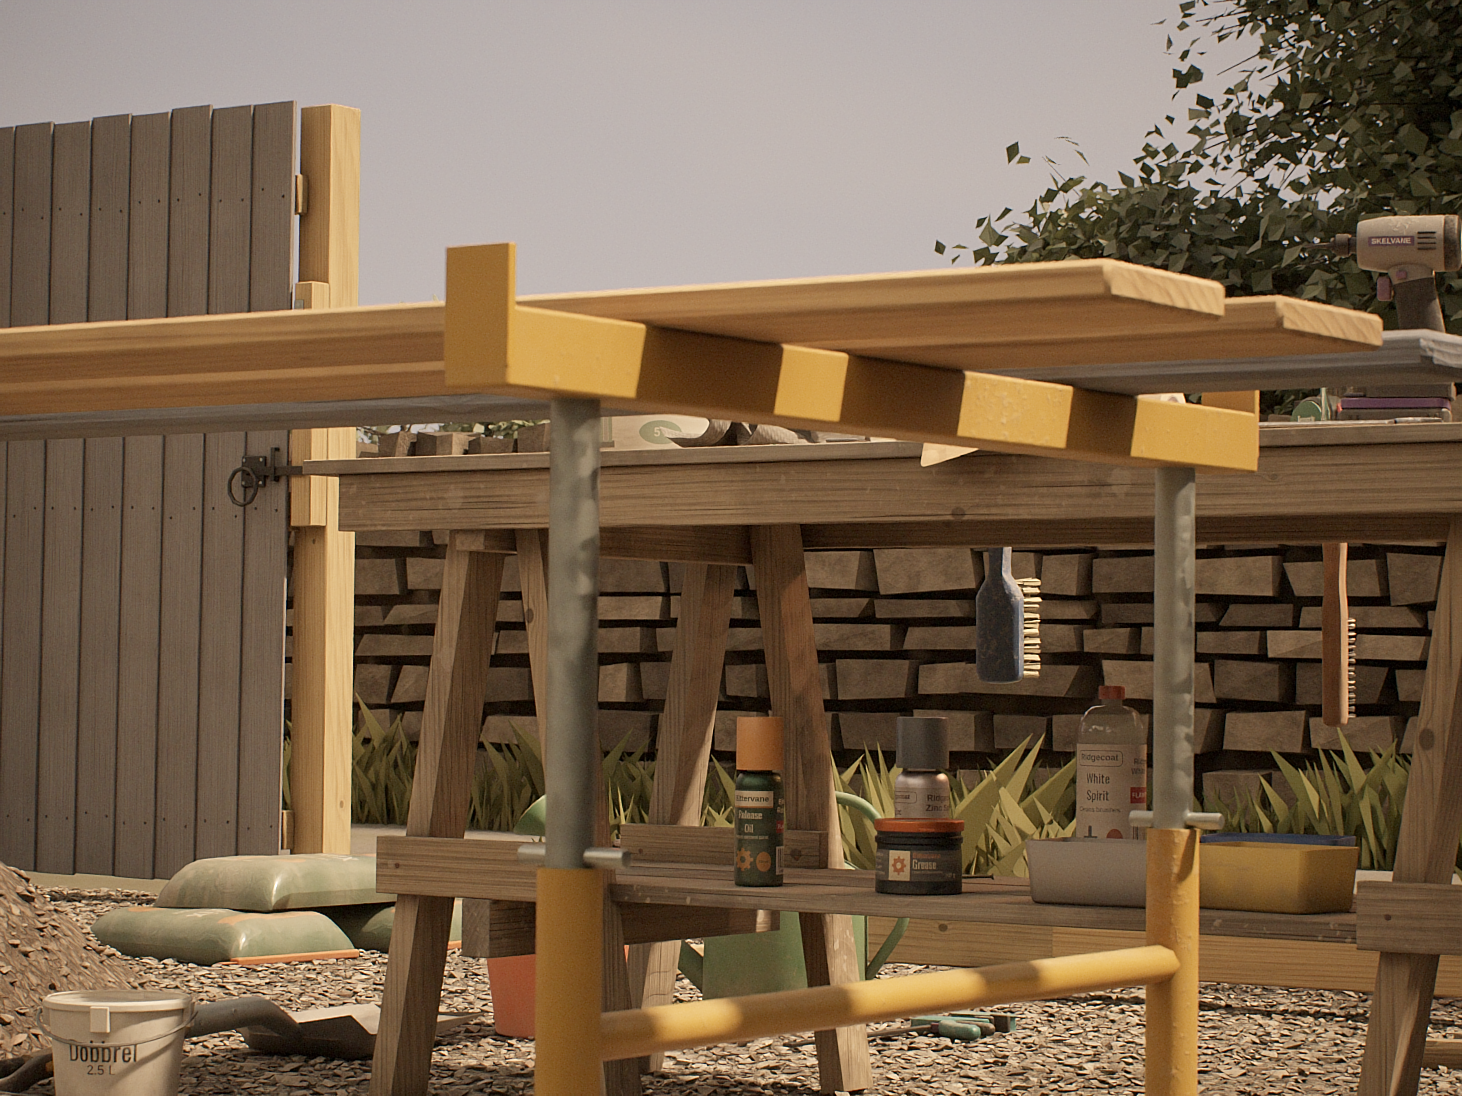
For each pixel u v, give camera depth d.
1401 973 3.589
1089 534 4.496
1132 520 4.462
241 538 8.060
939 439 2.044
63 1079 4.214
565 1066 1.746
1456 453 3.514
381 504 4.304
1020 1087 4.649
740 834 4.185
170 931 6.523
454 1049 5.074
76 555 8.356
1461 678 3.572
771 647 4.643
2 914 5.072
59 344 2.025
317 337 1.916
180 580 8.168
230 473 8.088
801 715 4.631
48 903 5.306
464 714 4.337
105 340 2.005
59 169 8.436
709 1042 1.851
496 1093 4.534
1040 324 1.771
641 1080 4.663
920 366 2.005
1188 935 2.276
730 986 5.606
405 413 2.465
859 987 1.974
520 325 1.705
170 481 8.199
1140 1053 5.101
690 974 5.698
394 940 4.343
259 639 8.024
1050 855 3.914
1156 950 2.261
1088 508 3.748
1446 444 3.520
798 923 5.575
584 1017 1.750
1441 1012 5.742
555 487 1.763
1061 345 1.882
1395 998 3.592
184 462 8.172
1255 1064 4.959
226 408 2.558
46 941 5.094
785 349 1.892
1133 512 3.718
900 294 1.710
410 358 2.005
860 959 5.621
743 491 4.001
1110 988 2.215
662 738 4.739
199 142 8.175
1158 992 2.276
